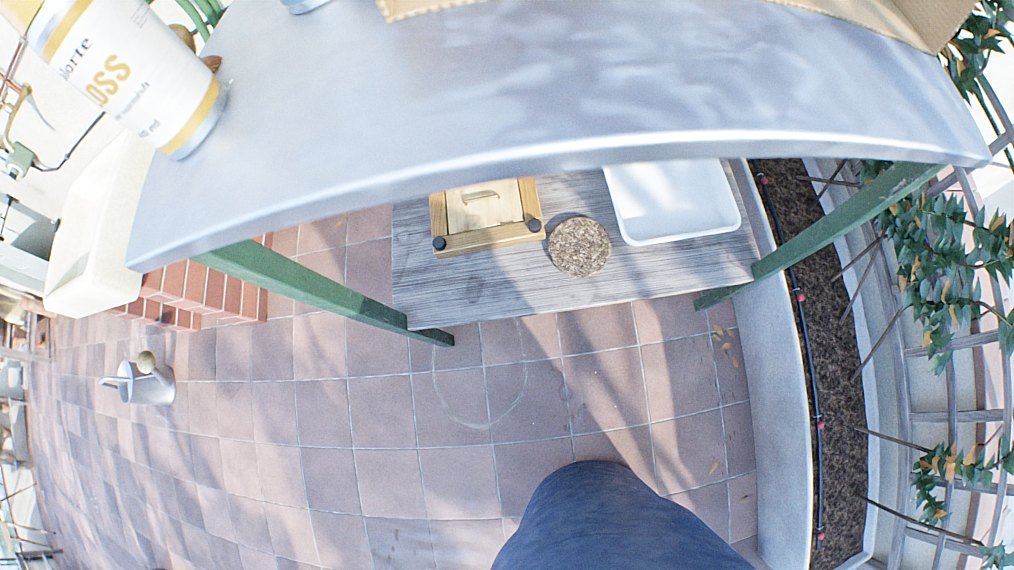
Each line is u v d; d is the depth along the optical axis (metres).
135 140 0.476
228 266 0.244
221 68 0.195
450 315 0.625
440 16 0.171
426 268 0.651
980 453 0.216
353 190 0.148
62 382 1.090
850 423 0.564
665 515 0.361
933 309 0.368
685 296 0.907
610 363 0.884
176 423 0.944
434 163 0.144
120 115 0.110
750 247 0.604
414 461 0.863
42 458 0.961
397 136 0.149
